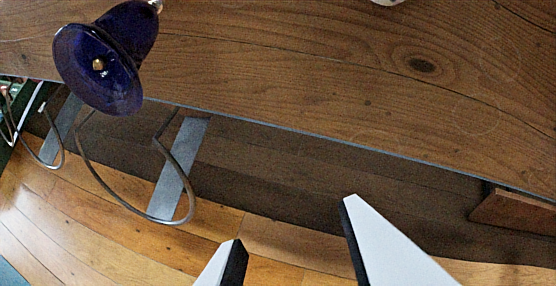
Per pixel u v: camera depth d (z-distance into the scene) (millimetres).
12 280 1363
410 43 295
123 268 1541
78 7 370
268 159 1939
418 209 1724
